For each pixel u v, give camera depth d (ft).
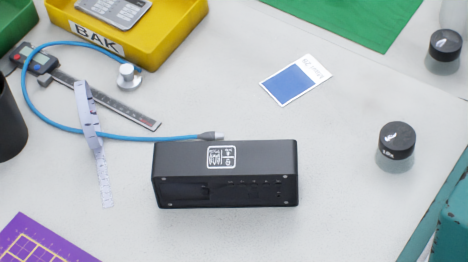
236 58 3.710
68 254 3.192
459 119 3.454
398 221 3.204
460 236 2.425
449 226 2.420
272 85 3.604
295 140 3.171
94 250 3.210
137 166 3.417
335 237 3.181
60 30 3.867
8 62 3.757
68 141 3.508
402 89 3.559
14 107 3.365
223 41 3.770
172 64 3.712
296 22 4.031
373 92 3.559
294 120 3.501
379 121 3.472
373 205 3.250
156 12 3.882
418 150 3.380
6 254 3.208
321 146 3.419
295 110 3.529
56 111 3.601
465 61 3.835
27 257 3.195
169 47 3.696
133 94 3.629
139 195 3.338
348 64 3.653
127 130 3.522
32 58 3.713
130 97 3.621
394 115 3.485
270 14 4.070
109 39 3.681
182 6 3.894
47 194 3.366
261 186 3.160
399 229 3.184
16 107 3.395
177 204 3.272
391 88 3.565
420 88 3.556
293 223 3.226
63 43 3.780
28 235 3.249
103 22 3.866
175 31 3.681
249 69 3.670
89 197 3.346
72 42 3.788
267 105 3.553
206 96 3.599
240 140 3.180
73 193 3.361
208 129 3.500
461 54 3.860
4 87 3.262
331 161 3.375
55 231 3.267
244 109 3.548
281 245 3.175
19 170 3.440
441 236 2.483
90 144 3.340
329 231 3.197
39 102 3.635
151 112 3.568
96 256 3.195
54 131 3.541
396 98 3.534
